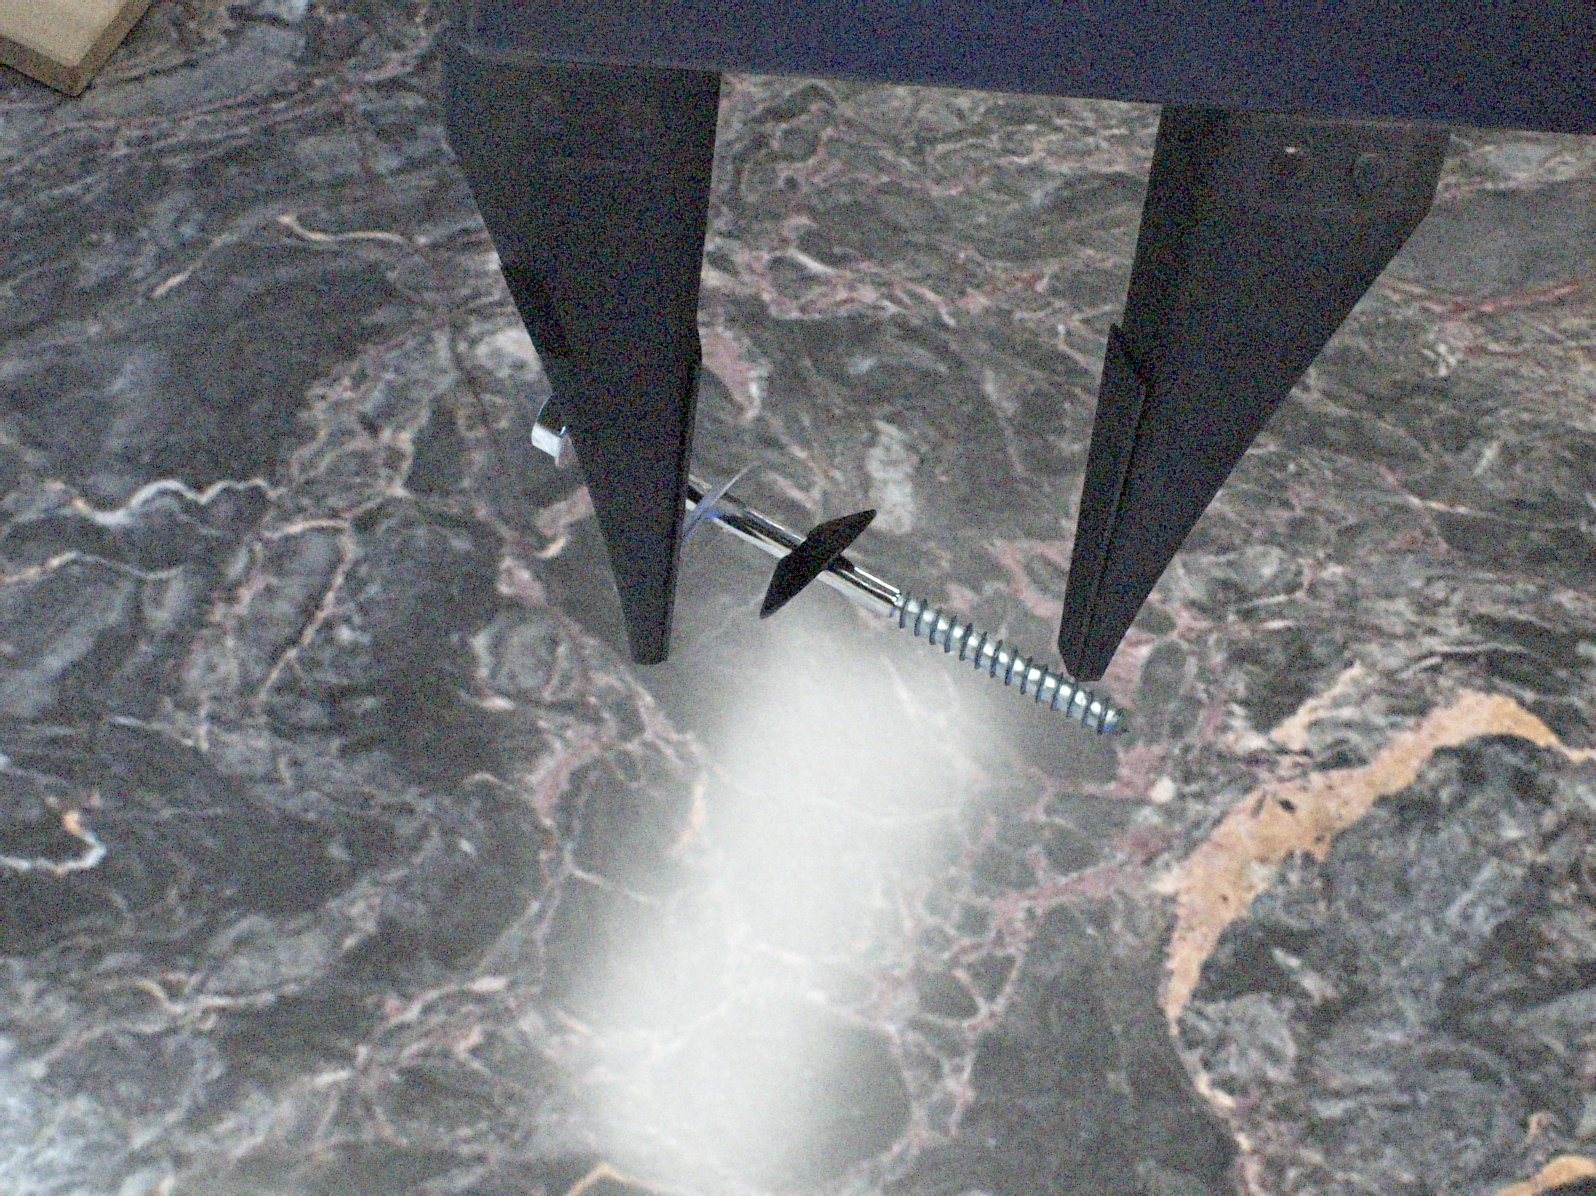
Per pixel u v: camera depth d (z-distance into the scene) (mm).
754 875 589
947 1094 574
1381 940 614
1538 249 725
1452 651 656
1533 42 236
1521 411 697
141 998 547
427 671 595
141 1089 538
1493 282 716
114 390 612
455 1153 545
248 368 622
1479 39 235
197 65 660
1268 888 614
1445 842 630
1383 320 701
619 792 591
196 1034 546
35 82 647
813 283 668
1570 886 632
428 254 648
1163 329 322
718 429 642
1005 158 700
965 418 658
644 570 335
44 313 618
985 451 655
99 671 579
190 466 607
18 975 544
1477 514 678
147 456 606
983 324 673
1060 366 672
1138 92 236
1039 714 623
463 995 562
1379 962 611
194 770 573
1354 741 638
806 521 635
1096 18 230
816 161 687
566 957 570
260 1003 552
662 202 301
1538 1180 594
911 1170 564
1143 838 613
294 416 619
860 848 597
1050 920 599
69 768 567
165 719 577
